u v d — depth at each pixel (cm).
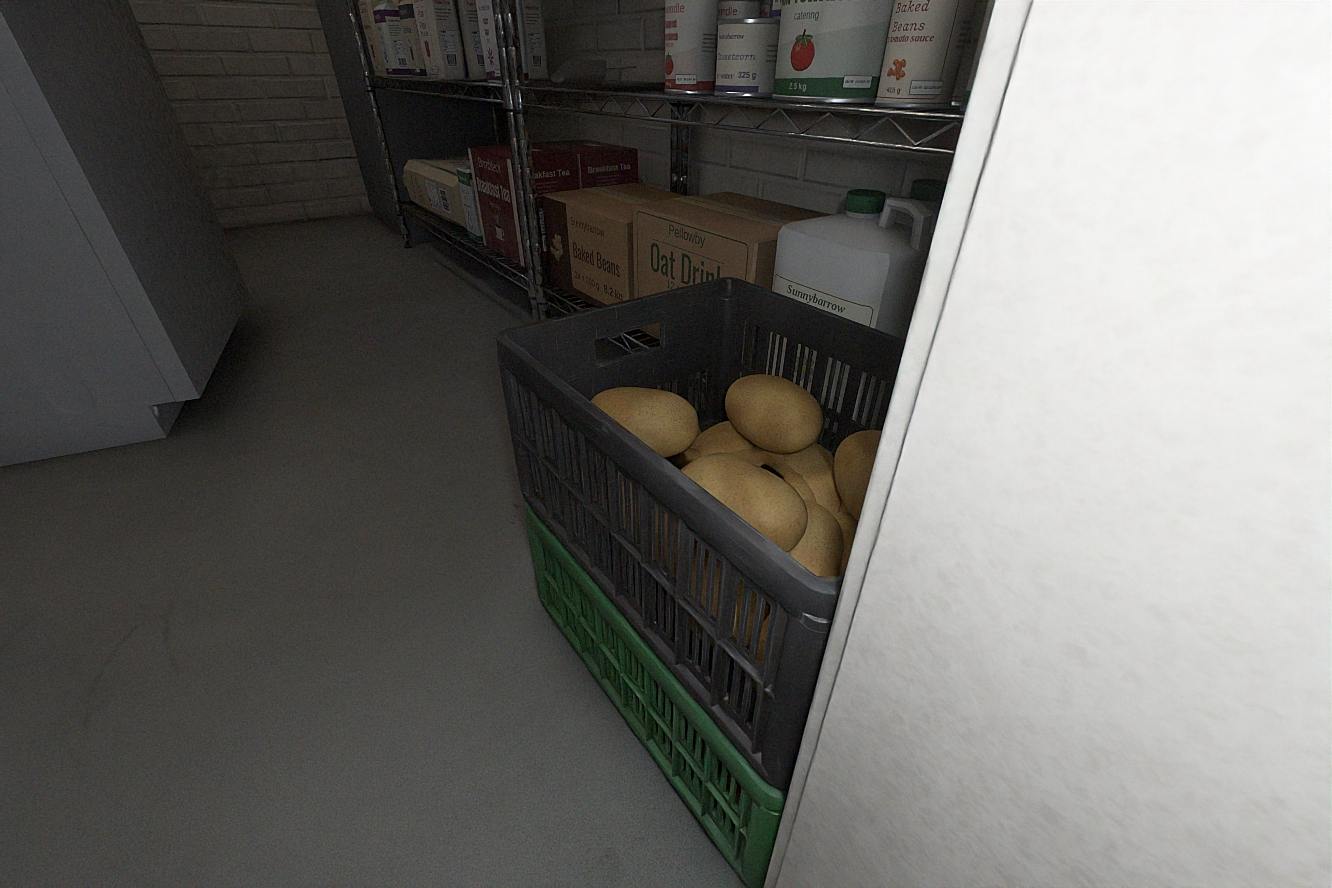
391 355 135.5
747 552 30.3
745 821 44.4
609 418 40.0
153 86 117.8
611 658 57.1
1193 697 13.0
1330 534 10.3
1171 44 9.9
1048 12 11.1
